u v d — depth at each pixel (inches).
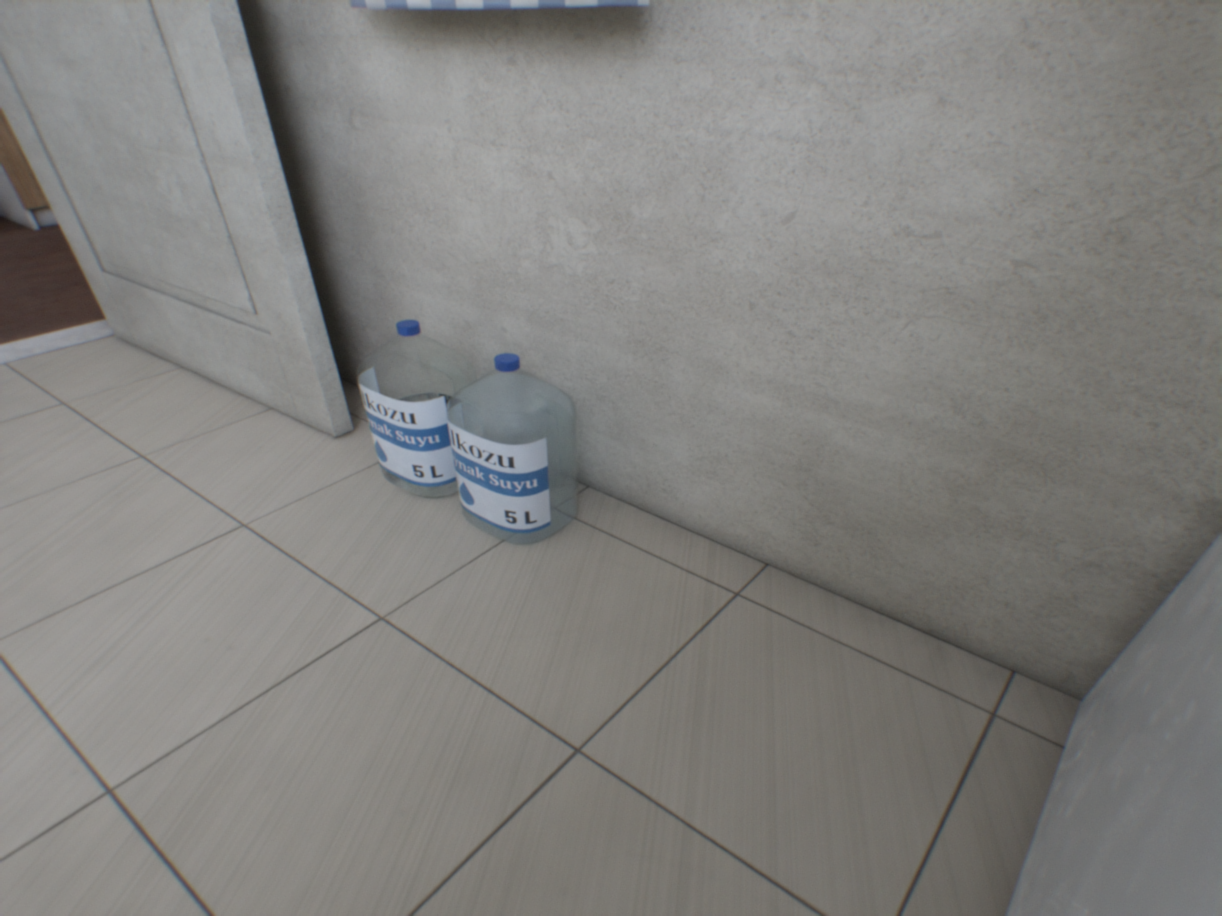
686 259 33.72
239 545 42.23
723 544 42.79
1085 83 21.71
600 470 46.23
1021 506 30.11
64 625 36.61
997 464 29.77
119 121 45.89
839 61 25.43
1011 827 28.09
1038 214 24.22
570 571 40.63
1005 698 33.40
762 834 27.72
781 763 30.36
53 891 25.62
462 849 27.09
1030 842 27.59
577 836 27.56
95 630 36.34
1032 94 22.62
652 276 35.46
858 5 24.19
